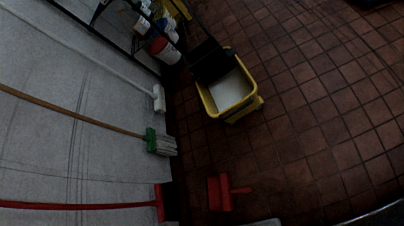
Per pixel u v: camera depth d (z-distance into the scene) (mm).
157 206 885
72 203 561
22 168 439
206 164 1272
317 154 912
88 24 995
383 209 478
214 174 1213
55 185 531
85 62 890
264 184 1017
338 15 1077
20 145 461
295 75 1138
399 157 643
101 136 831
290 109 1086
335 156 852
